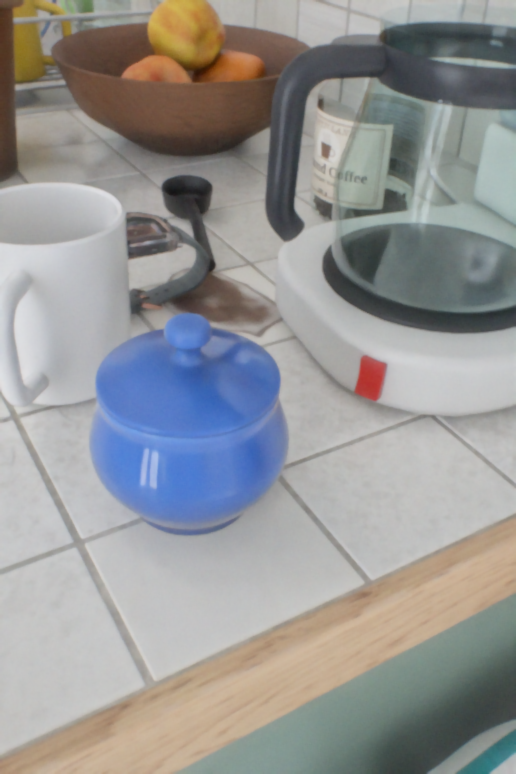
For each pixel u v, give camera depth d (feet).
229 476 1.000
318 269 1.508
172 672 0.934
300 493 1.194
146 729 0.887
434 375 1.275
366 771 1.431
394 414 1.365
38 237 1.402
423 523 1.150
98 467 1.046
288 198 1.323
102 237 1.201
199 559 1.078
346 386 1.381
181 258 1.834
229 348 1.074
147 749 0.912
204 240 1.795
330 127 1.871
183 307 1.639
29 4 2.731
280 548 1.100
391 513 1.165
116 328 1.319
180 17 2.267
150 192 2.158
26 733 0.864
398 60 1.190
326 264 1.505
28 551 1.080
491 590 1.178
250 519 1.145
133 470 0.998
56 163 2.315
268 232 1.970
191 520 1.026
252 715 1.000
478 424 1.350
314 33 2.914
